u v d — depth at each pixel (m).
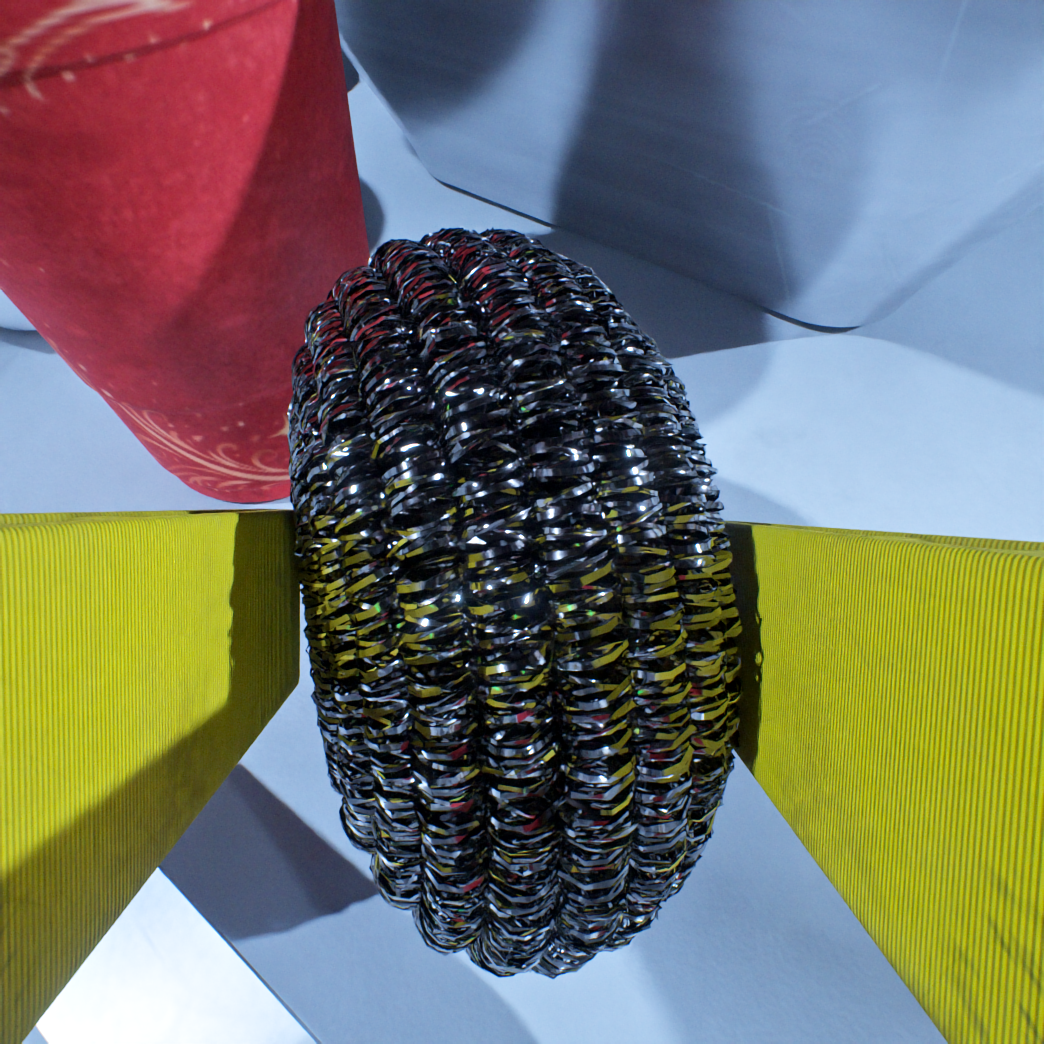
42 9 0.065
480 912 0.053
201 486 0.137
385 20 0.158
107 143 0.076
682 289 0.177
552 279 0.055
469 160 0.191
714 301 0.173
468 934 0.058
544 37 0.133
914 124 0.103
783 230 0.140
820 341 0.162
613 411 0.053
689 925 0.092
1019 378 0.152
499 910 0.050
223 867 0.099
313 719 0.112
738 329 0.166
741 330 0.166
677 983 0.088
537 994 0.088
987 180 0.107
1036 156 0.101
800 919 0.092
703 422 0.148
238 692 0.056
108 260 0.087
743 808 0.101
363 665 0.050
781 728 0.051
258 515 0.060
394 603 0.053
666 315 0.171
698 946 0.090
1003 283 0.173
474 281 0.055
